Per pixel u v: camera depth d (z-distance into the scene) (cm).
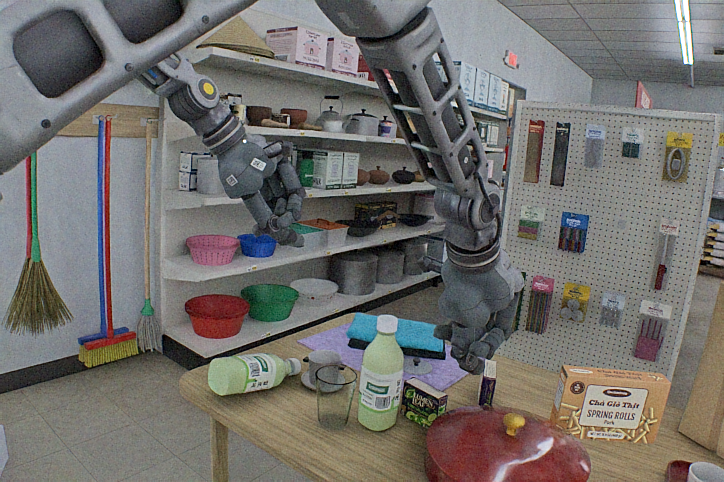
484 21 524.2
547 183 220.4
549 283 218.3
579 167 210.9
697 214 182.4
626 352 203.6
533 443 70.4
